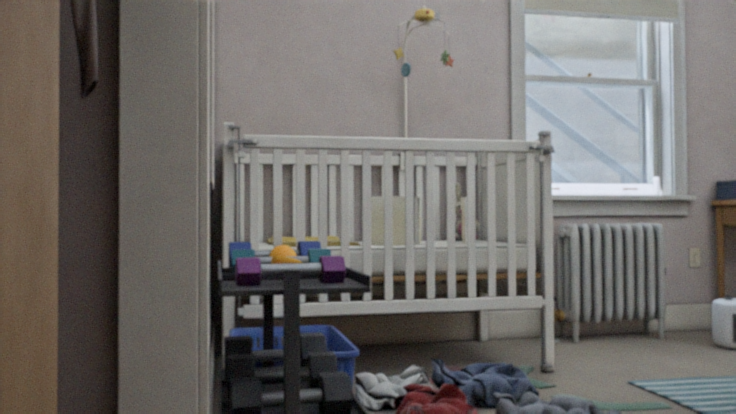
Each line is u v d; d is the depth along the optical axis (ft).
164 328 3.461
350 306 8.554
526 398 7.105
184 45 3.516
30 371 0.691
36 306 0.713
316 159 11.053
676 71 12.656
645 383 8.527
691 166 12.749
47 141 0.759
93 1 3.085
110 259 3.724
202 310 3.519
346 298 8.569
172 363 3.465
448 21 11.791
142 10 3.476
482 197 11.589
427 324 11.528
